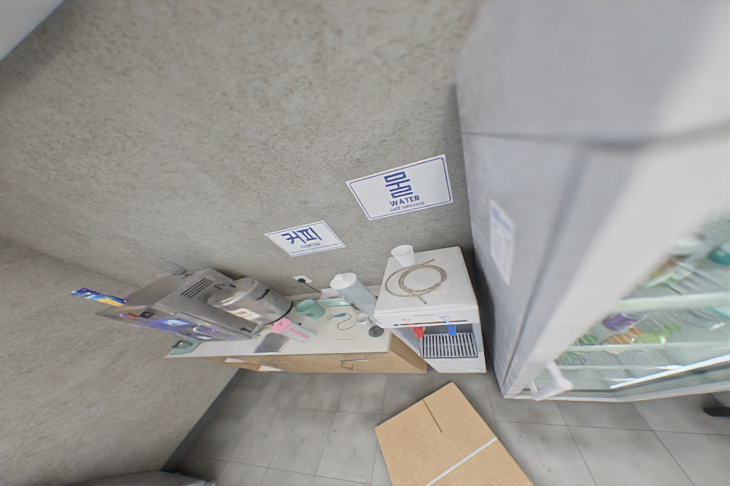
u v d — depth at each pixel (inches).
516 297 14.82
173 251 43.92
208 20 17.06
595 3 3.89
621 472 37.03
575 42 4.55
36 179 30.63
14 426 39.96
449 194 29.33
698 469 35.15
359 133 23.49
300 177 28.35
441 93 20.23
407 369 54.65
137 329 57.44
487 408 50.32
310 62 18.85
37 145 26.39
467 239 36.77
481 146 14.62
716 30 2.52
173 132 24.34
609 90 4.03
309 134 23.83
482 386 54.65
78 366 47.75
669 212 4.46
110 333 53.00
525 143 7.98
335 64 18.88
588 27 4.16
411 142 24.02
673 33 2.88
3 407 39.43
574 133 5.24
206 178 29.16
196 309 39.98
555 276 8.08
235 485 50.99
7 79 20.93
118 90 21.25
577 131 5.12
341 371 63.06
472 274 45.76
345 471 47.55
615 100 3.95
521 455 42.14
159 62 19.33
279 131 23.71
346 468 47.95
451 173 26.87
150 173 28.93
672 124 3.28
